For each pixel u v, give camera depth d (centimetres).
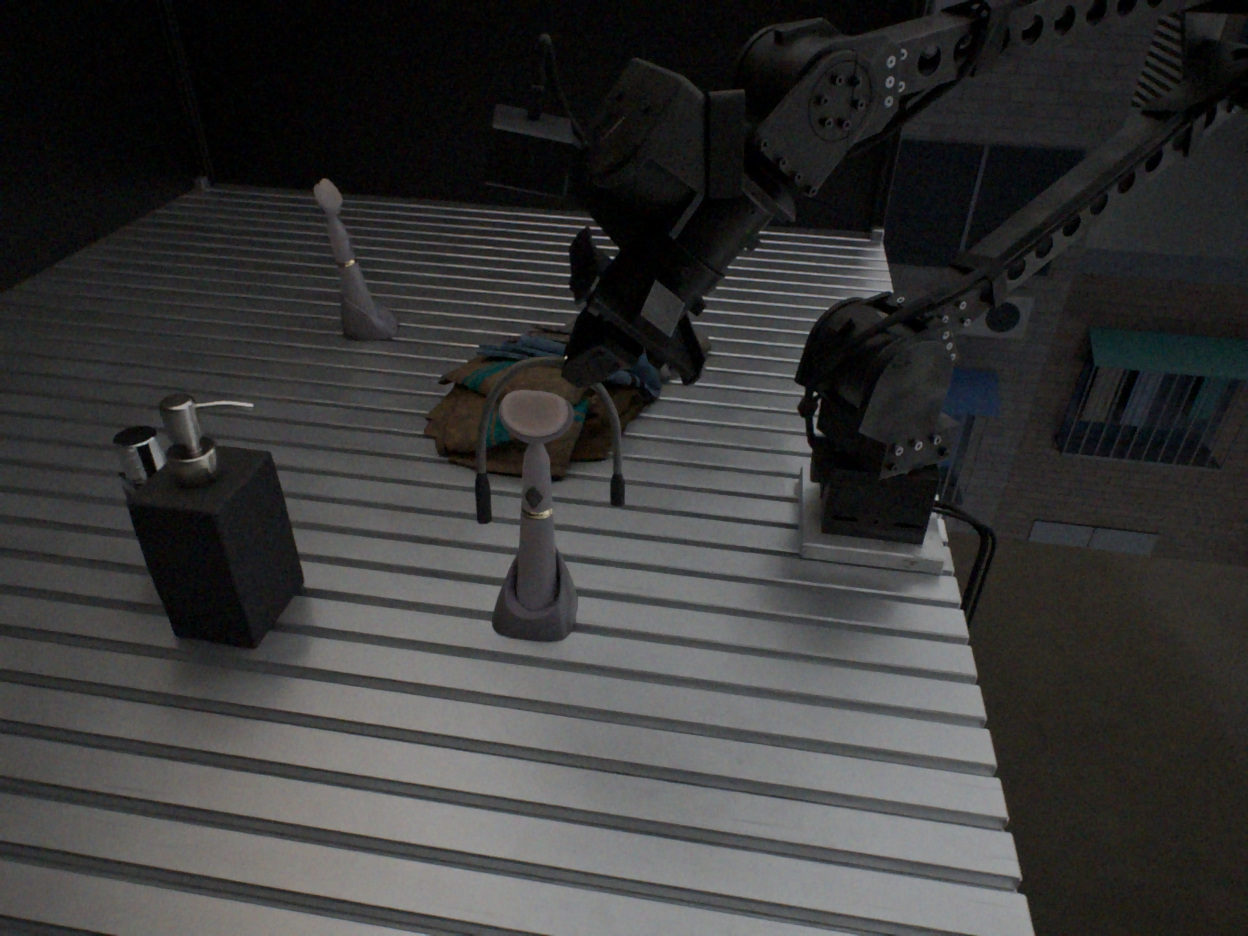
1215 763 148.4
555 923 48.2
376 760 56.5
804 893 49.9
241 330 106.6
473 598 69.1
